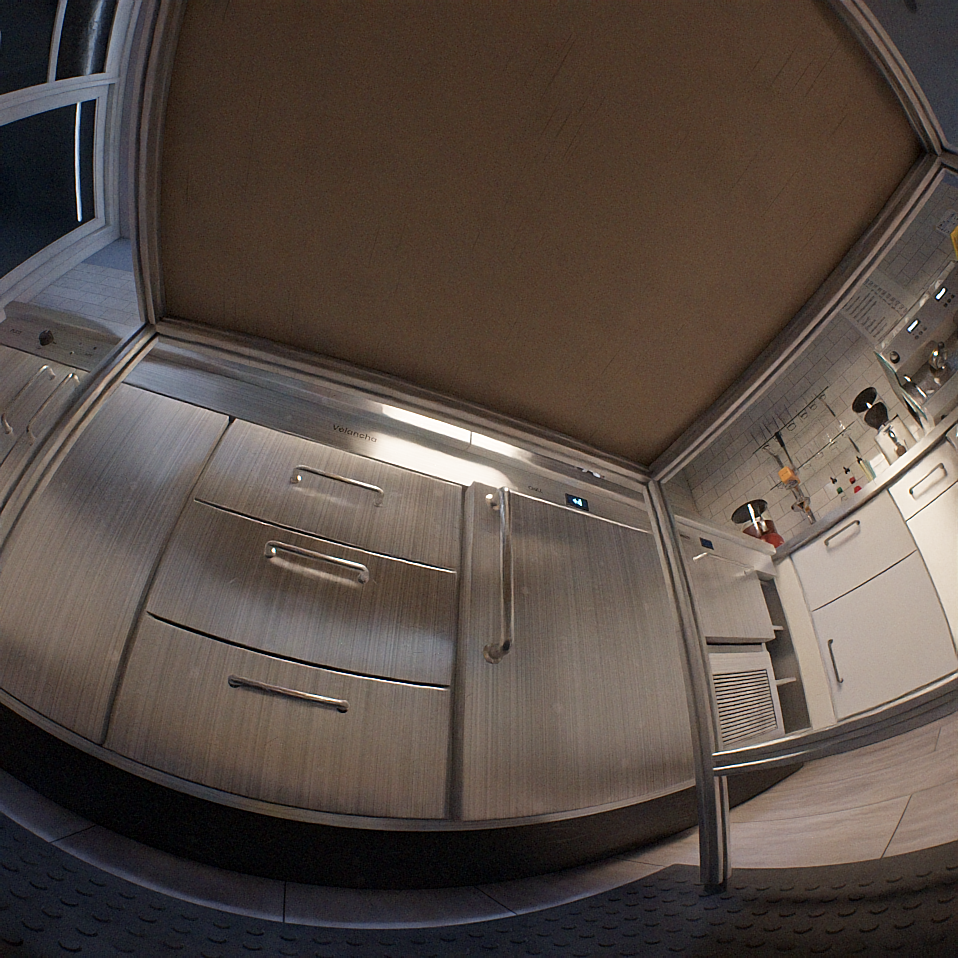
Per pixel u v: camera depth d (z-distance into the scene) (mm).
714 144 270
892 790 281
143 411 560
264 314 462
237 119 252
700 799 354
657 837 550
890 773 355
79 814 213
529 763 489
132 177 247
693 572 929
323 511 634
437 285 443
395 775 436
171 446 557
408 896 349
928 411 777
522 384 563
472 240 396
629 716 602
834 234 308
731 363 502
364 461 733
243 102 238
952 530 622
